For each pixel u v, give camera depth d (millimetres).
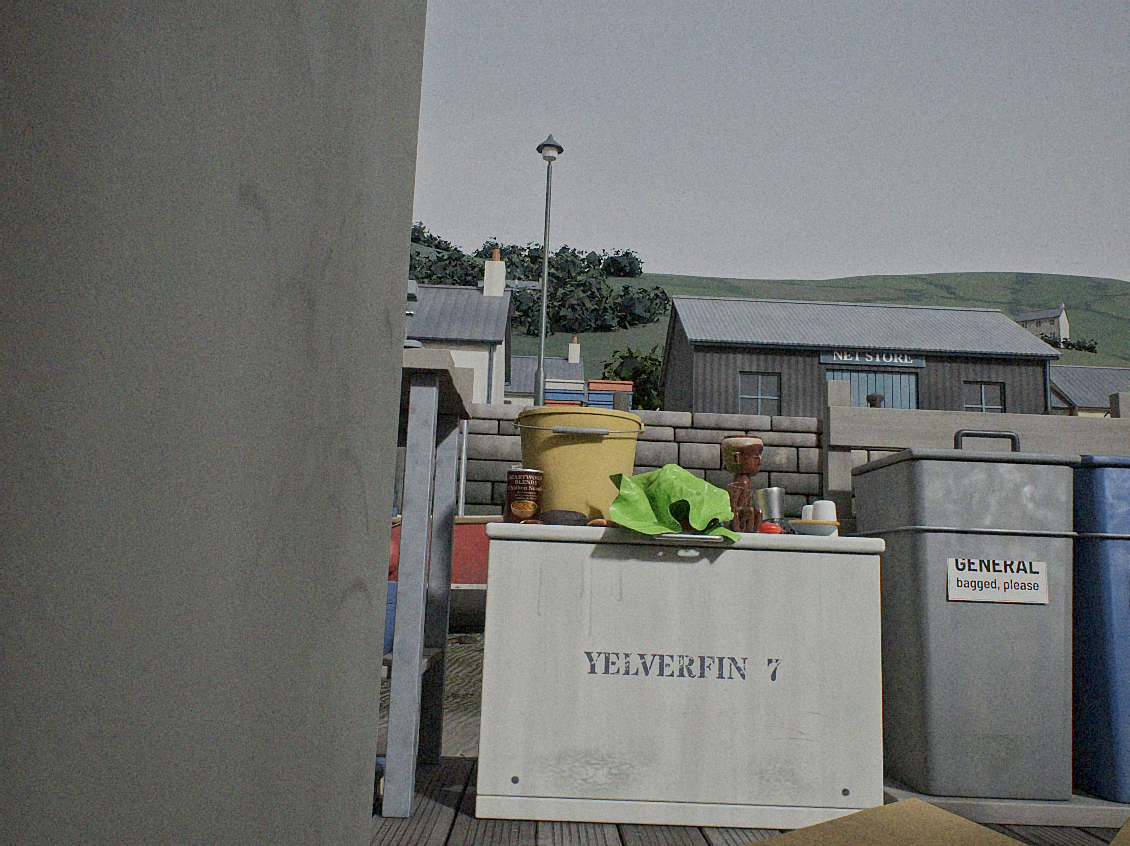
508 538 1809
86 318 70
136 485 79
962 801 1837
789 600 1792
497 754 1738
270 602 120
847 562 1806
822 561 1805
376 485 191
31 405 65
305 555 137
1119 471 1954
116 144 73
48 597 66
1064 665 1902
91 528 72
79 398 69
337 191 147
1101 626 1924
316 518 142
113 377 74
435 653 2076
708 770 1740
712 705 1759
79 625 71
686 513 1825
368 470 182
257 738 117
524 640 1771
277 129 115
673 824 1724
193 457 92
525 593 1785
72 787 70
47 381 66
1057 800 1870
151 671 84
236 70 99
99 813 75
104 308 72
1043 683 1896
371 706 196
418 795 1881
